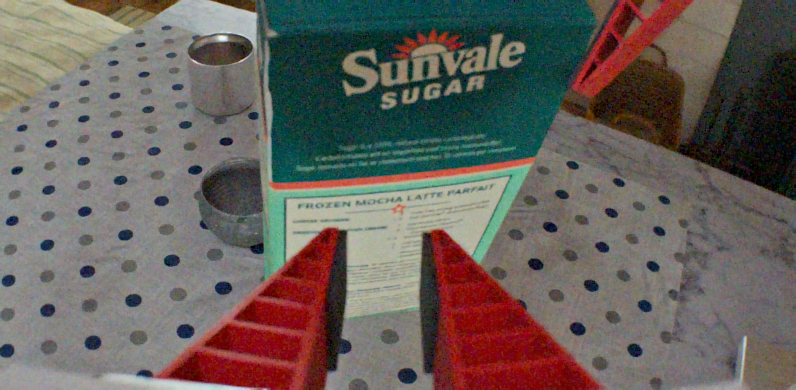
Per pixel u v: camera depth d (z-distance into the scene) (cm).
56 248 62.0
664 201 70.6
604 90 229.8
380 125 17.9
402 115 17.8
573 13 15.8
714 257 63.4
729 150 217.0
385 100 17.2
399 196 20.7
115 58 91.0
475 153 19.6
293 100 16.6
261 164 22.9
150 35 96.4
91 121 79.0
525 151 20.2
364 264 23.9
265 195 21.8
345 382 52.1
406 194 20.7
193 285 59.6
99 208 66.9
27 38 163.0
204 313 57.1
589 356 53.9
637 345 54.6
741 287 59.7
